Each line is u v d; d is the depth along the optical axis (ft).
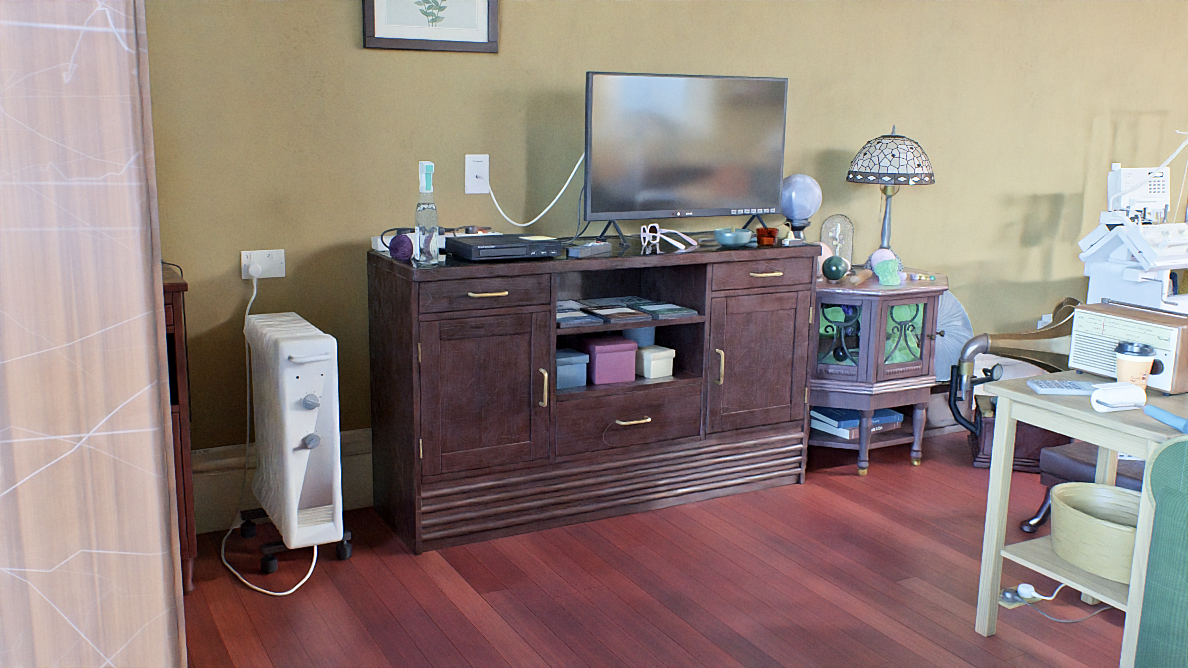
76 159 0.752
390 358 9.841
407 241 9.494
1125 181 13.961
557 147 11.119
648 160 10.943
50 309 0.762
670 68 11.570
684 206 11.249
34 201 0.745
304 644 8.056
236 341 9.960
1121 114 15.092
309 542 9.047
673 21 11.480
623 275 11.560
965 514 10.874
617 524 10.463
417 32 10.170
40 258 0.753
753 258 10.723
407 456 9.645
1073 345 8.347
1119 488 8.328
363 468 10.716
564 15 10.882
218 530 10.151
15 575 0.784
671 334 11.234
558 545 9.942
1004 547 8.264
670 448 10.812
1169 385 7.681
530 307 9.736
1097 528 7.695
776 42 12.147
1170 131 15.658
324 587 9.005
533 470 10.114
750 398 11.143
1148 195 14.189
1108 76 14.821
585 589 9.049
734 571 9.448
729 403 11.027
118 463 0.803
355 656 7.895
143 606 0.831
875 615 8.670
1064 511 7.960
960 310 13.631
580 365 10.324
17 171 0.736
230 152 9.624
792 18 12.188
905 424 12.727
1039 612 8.770
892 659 7.980
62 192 0.752
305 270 10.136
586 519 10.498
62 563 0.798
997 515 8.138
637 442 10.562
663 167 11.042
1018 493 11.497
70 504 0.792
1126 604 7.338
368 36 9.935
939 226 13.857
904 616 8.661
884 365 11.731
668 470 10.801
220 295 9.815
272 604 8.686
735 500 11.155
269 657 7.860
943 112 13.523
